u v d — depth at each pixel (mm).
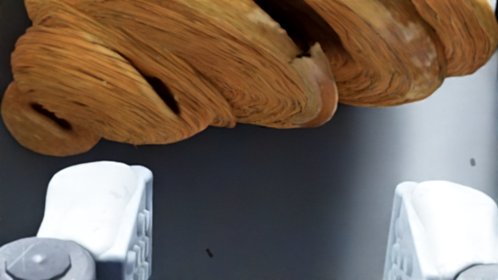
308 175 287
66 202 134
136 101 241
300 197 286
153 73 241
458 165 305
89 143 252
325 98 247
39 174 260
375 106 274
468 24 239
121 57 237
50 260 121
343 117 292
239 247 279
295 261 284
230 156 279
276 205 283
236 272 278
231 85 246
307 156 288
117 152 268
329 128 291
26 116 244
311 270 286
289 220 284
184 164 274
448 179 304
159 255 270
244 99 252
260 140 283
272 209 283
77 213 131
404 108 300
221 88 248
